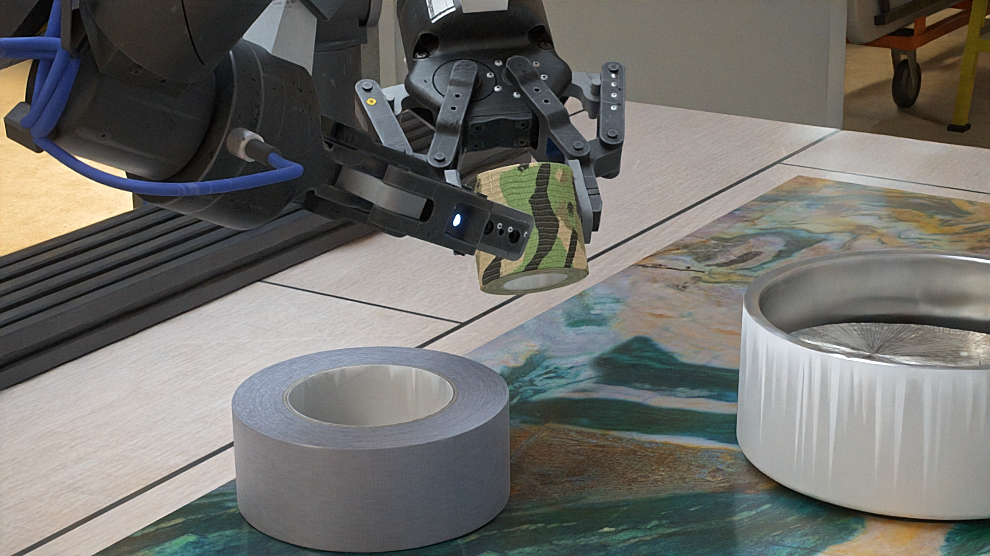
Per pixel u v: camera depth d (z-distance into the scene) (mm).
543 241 924
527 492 967
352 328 1190
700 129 1617
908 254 1059
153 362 1142
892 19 5079
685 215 1395
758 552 903
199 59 759
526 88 1002
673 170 1504
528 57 1026
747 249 1318
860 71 5699
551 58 1026
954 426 906
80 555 913
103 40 757
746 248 1320
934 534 917
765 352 954
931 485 915
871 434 917
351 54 1351
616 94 1009
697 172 1498
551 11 3344
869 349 1007
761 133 1602
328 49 1339
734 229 1360
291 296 1246
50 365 1131
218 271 1247
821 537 916
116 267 1220
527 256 922
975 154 1533
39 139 764
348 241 1347
